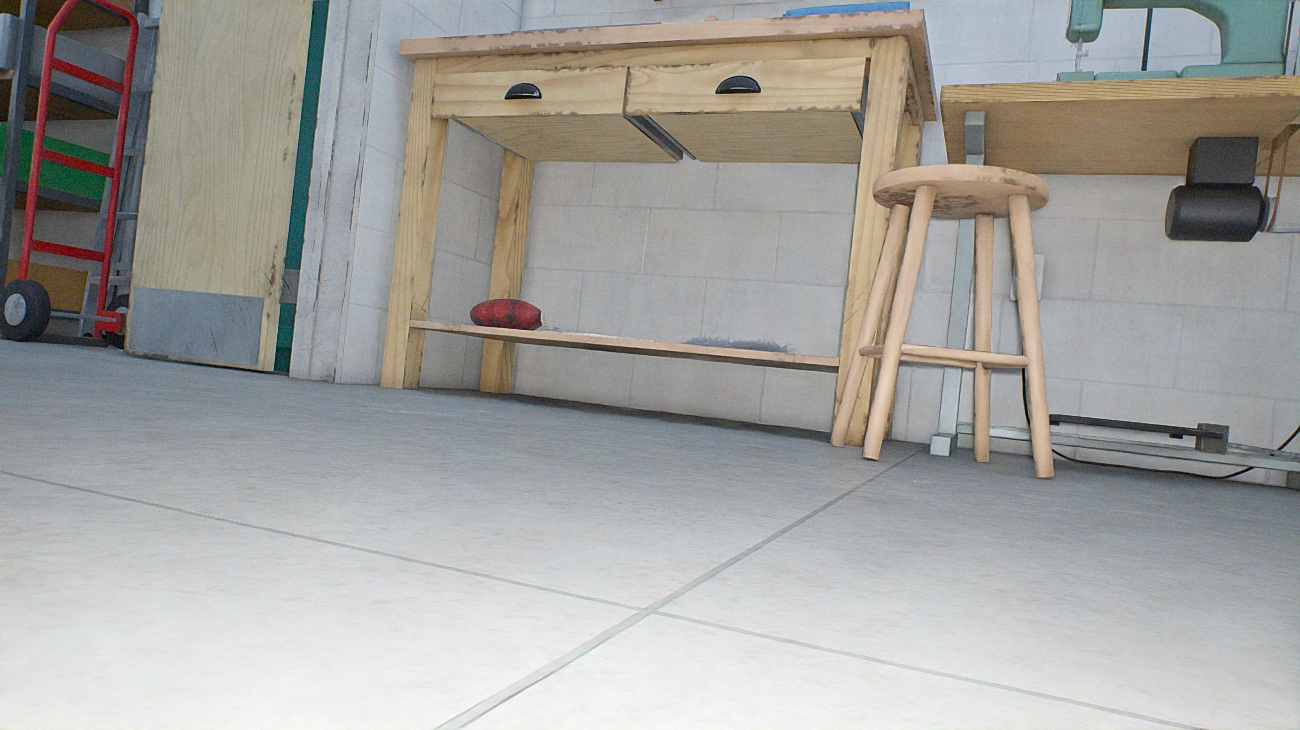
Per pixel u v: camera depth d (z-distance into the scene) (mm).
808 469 1094
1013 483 1220
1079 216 2136
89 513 420
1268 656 384
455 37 2125
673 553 472
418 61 2200
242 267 2258
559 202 2677
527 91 2028
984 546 614
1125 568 583
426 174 2181
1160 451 1822
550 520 534
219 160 2306
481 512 537
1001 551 600
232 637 269
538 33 2038
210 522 428
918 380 2260
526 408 1878
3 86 3100
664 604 363
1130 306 2086
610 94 1974
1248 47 1706
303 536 419
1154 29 2094
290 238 2488
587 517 559
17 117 2978
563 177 2676
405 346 2175
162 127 2391
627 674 273
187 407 1043
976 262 1614
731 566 454
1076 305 2130
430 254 2228
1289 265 1971
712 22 1877
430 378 2492
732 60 1888
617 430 1462
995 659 334
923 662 320
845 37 1797
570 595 362
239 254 2264
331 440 850
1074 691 304
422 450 847
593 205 2634
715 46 1904
